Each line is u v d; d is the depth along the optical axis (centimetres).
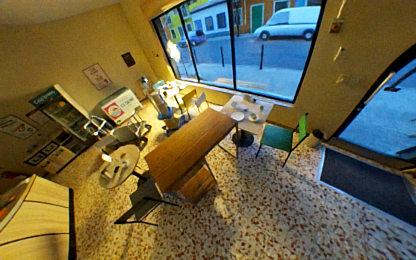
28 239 107.0
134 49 362.6
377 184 111.4
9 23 163.6
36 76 206.4
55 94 215.5
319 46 106.0
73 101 271.5
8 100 187.1
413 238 82.6
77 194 207.8
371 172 122.1
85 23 240.6
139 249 128.4
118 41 318.9
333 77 114.3
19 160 222.1
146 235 139.8
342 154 150.9
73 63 256.8
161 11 211.6
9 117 193.5
